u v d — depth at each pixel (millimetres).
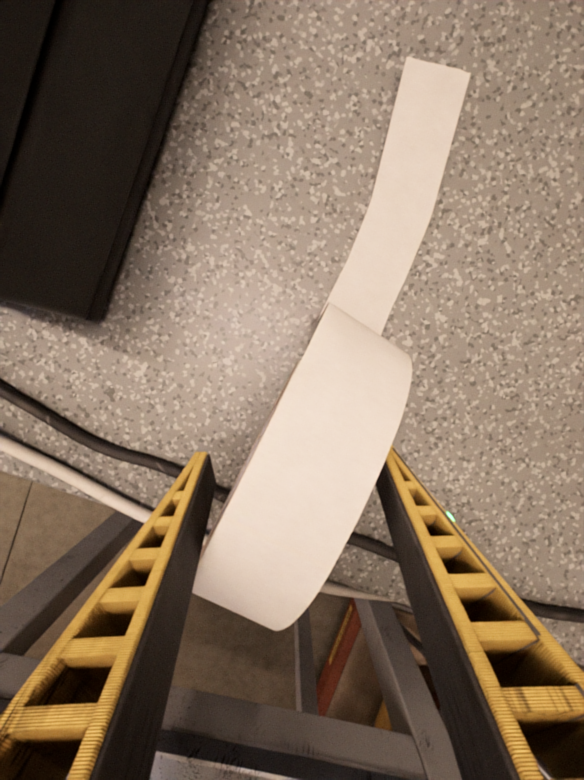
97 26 115
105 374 187
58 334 185
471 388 192
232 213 180
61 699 59
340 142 178
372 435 94
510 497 198
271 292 185
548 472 197
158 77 152
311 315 186
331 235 182
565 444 196
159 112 163
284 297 185
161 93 158
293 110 176
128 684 54
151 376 188
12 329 184
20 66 97
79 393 188
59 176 122
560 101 178
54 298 142
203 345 187
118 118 139
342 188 180
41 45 101
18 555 1178
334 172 179
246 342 187
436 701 1106
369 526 198
